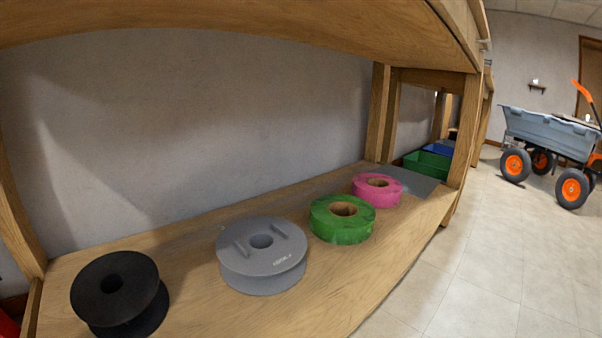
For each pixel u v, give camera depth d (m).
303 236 0.487
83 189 0.429
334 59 0.942
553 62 1.812
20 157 0.276
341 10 0.305
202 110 0.625
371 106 1.134
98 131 0.433
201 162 0.668
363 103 1.184
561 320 0.308
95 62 0.379
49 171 0.348
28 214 0.304
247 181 0.810
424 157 1.467
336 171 1.052
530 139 1.357
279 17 0.355
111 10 0.202
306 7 0.301
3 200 0.197
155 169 0.570
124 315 0.235
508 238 0.813
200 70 0.584
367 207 0.631
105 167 0.466
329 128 1.043
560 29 1.526
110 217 0.497
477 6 0.364
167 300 0.344
